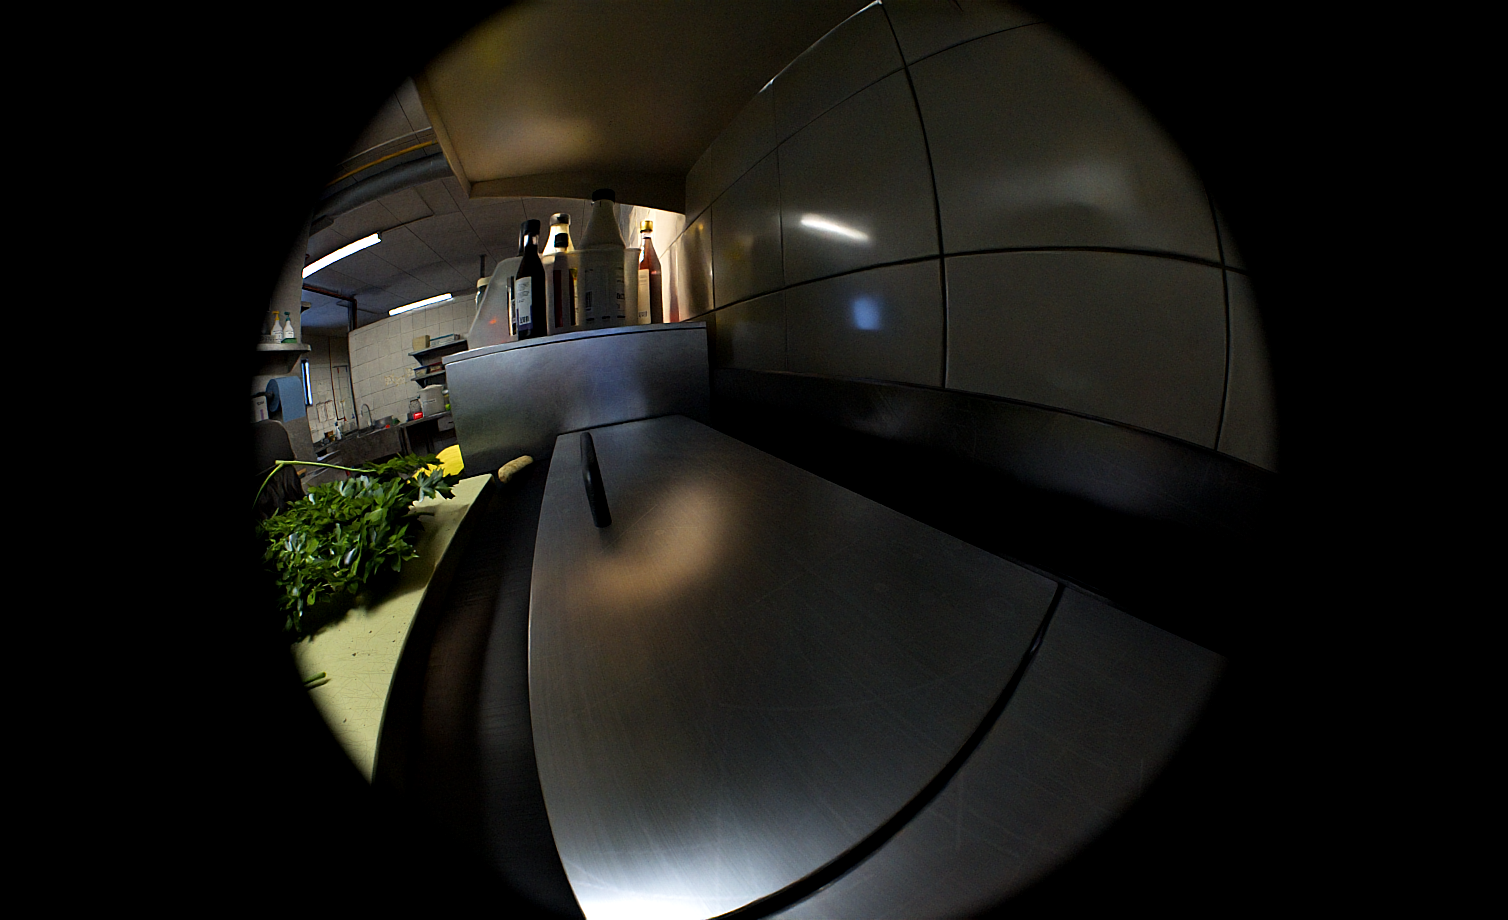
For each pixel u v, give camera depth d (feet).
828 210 0.866
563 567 0.433
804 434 1.136
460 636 0.351
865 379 0.861
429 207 3.709
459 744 0.171
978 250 0.541
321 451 4.989
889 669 0.265
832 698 0.242
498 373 1.137
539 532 0.528
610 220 1.449
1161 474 0.268
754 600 0.384
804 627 0.336
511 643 0.376
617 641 0.308
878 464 0.872
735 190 1.274
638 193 1.592
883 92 0.520
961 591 0.355
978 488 0.621
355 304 4.856
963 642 0.277
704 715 0.228
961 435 0.639
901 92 0.481
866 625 0.329
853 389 0.897
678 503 0.657
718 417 1.752
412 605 0.312
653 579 0.423
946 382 0.707
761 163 1.064
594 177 1.401
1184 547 0.217
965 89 0.349
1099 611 0.242
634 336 1.462
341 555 0.244
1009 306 0.521
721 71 0.737
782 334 1.231
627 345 1.455
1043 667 0.209
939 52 0.324
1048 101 0.219
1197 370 0.199
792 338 1.183
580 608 0.352
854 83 0.569
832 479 1.035
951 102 0.399
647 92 0.801
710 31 0.487
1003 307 0.534
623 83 0.699
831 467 1.047
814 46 0.580
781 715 0.228
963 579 0.377
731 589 0.405
